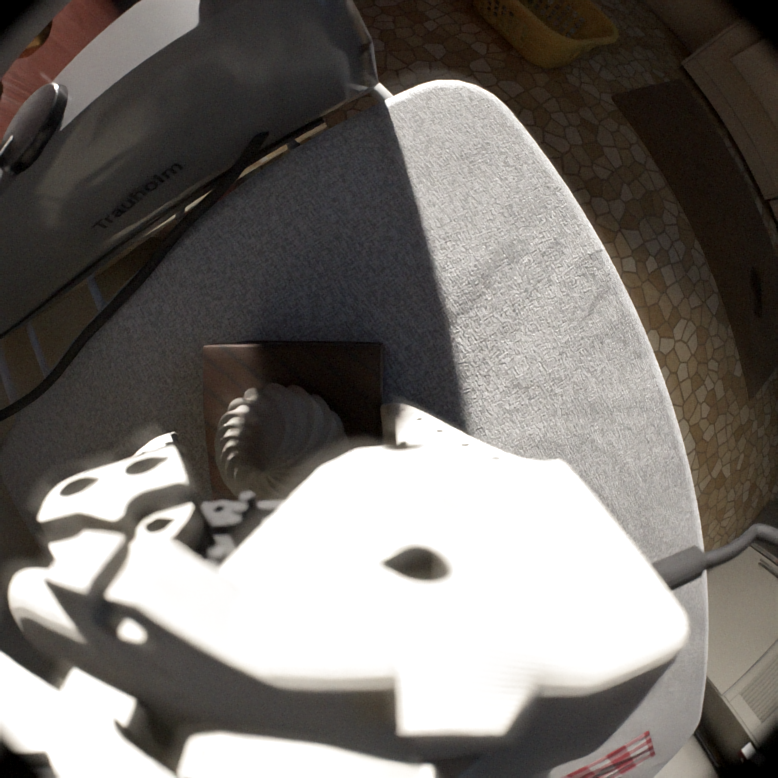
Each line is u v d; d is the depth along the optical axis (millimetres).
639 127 898
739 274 961
